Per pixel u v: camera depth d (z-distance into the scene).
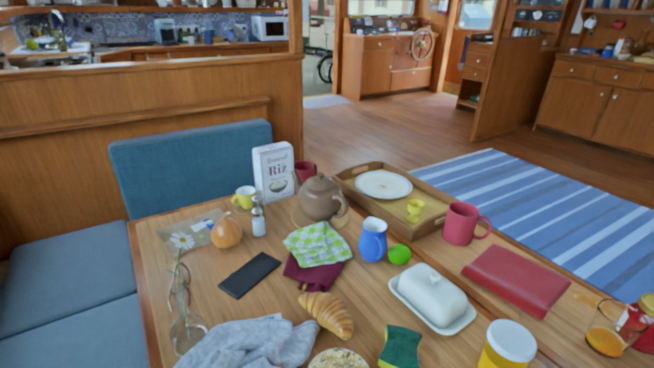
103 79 1.293
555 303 0.755
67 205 1.373
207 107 1.458
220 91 1.544
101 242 1.344
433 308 0.684
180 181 1.489
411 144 3.583
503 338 0.562
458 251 0.908
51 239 1.366
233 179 1.622
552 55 3.957
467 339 0.670
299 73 1.709
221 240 0.848
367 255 0.844
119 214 1.497
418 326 0.695
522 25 4.274
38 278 1.165
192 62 1.421
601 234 2.213
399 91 5.523
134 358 0.917
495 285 0.774
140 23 3.573
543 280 0.804
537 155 3.373
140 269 0.829
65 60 2.420
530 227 2.270
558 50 3.979
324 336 0.670
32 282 1.149
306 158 3.221
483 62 4.277
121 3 3.555
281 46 4.022
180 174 1.476
